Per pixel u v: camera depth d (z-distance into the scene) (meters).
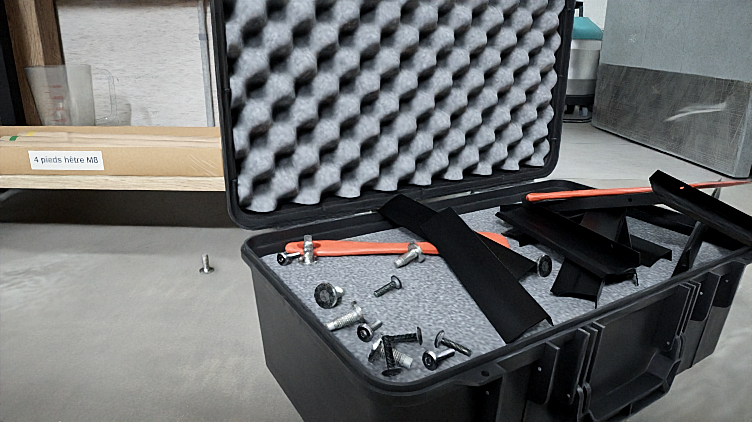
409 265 0.527
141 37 1.164
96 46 1.172
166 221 1.012
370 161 0.620
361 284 0.486
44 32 1.102
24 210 1.064
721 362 0.585
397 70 0.598
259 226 0.556
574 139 1.874
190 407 0.509
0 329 0.633
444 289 0.478
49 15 1.116
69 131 0.967
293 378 0.477
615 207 0.566
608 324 0.422
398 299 0.459
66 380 0.543
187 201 1.133
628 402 0.440
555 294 0.459
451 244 0.513
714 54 1.415
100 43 1.170
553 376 0.367
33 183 0.796
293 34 0.532
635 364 0.479
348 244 0.547
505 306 0.419
